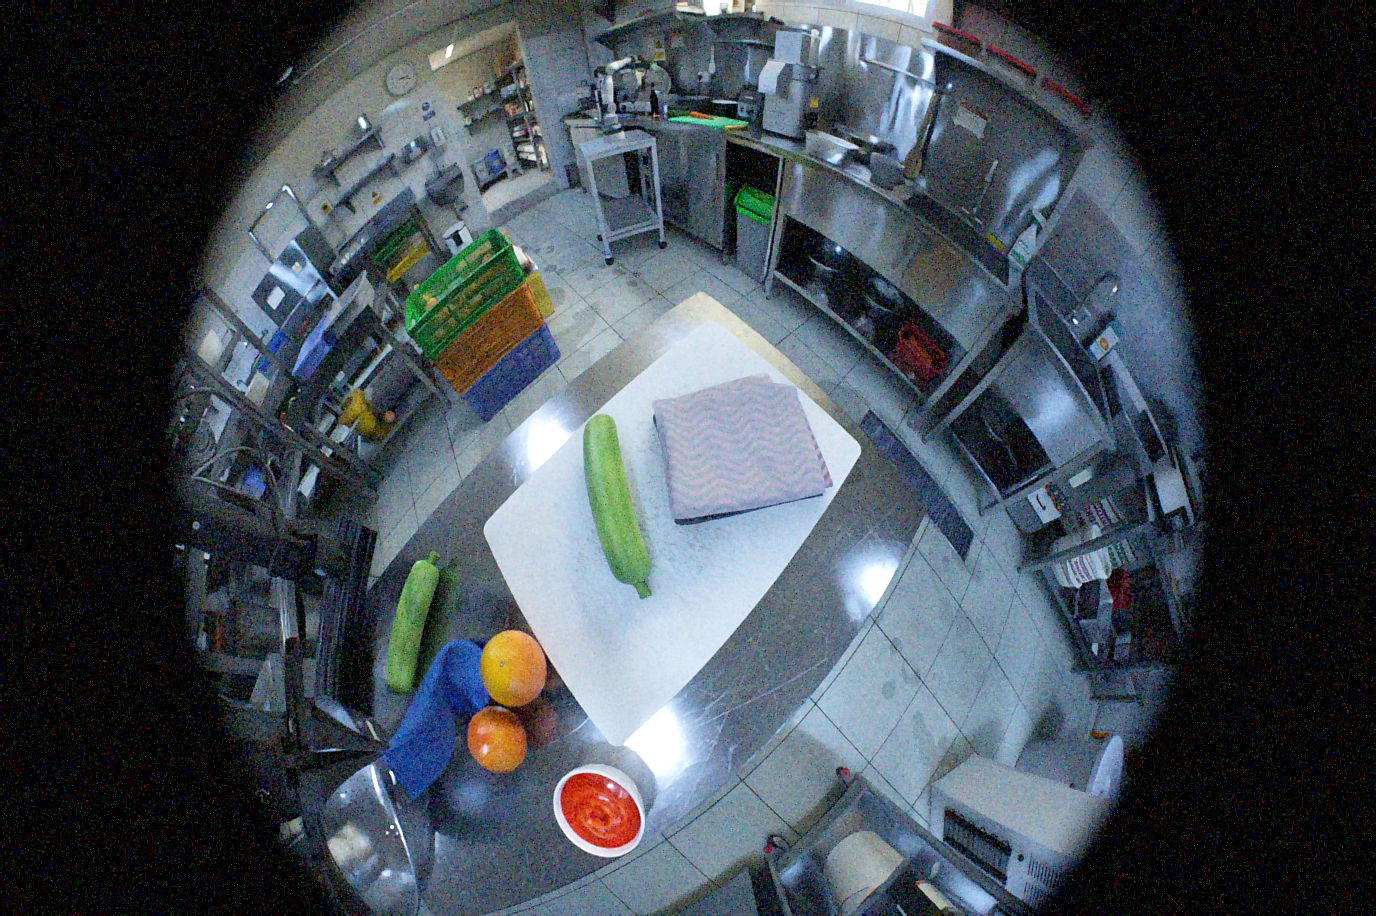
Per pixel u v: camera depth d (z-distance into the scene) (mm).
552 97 1868
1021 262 676
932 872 227
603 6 1040
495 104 2744
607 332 1648
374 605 289
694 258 1928
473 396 1283
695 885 595
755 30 855
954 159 703
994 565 1011
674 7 811
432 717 174
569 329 1683
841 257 1477
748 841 680
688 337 432
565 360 1580
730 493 299
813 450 324
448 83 1891
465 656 252
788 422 337
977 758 612
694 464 317
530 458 380
